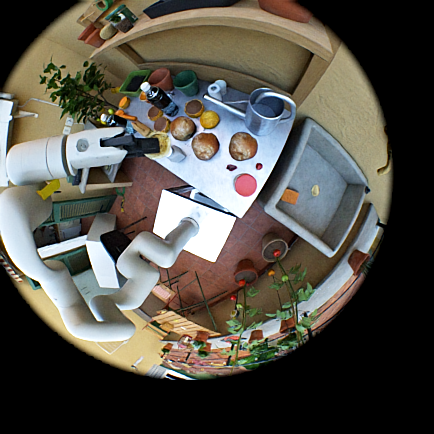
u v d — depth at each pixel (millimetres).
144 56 467
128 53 403
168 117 502
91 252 1051
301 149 313
